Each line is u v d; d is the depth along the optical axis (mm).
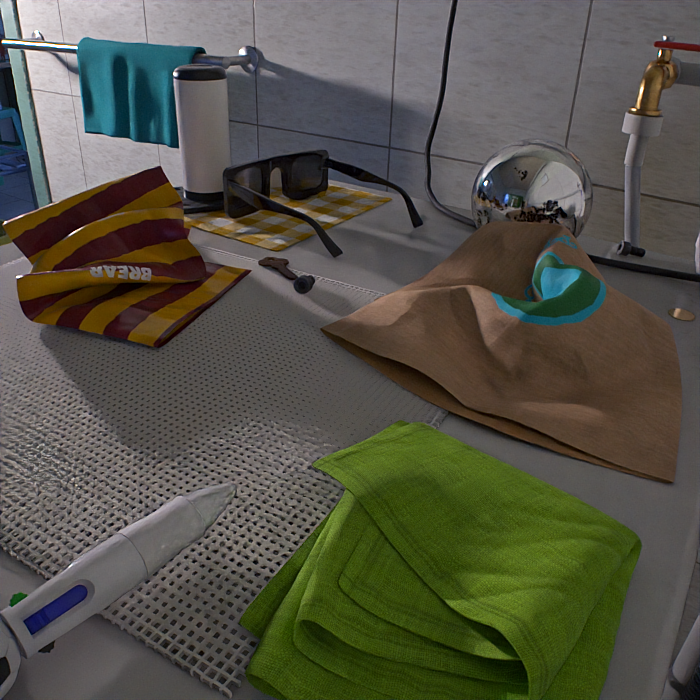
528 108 772
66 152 1343
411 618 215
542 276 398
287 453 306
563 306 355
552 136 770
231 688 205
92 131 1129
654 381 363
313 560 235
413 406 346
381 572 229
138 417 330
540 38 731
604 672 203
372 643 207
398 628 213
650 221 745
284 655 201
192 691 203
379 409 340
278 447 314
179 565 248
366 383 362
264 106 998
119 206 482
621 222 765
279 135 1005
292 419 331
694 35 643
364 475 262
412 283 473
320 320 431
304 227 593
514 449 318
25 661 209
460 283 459
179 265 466
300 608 205
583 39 706
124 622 222
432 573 230
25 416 326
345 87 903
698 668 728
